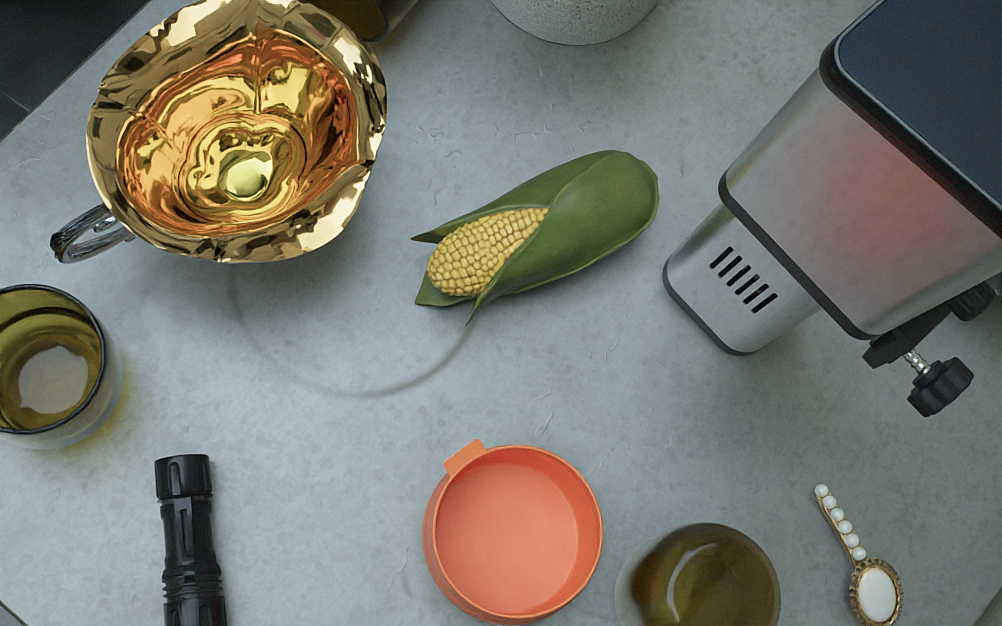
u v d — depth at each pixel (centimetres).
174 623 77.3
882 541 85.5
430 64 88.6
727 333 84.0
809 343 87.6
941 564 85.7
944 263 57.8
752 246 72.9
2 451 80.7
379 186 86.5
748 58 91.2
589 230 81.7
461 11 89.6
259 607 80.5
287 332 84.0
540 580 82.5
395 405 83.8
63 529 80.1
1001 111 53.4
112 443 81.4
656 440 85.2
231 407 82.7
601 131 89.0
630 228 83.1
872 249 61.6
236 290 84.2
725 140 89.8
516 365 85.2
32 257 83.2
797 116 58.9
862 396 87.3
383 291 85.2
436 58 88.7
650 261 87.6
